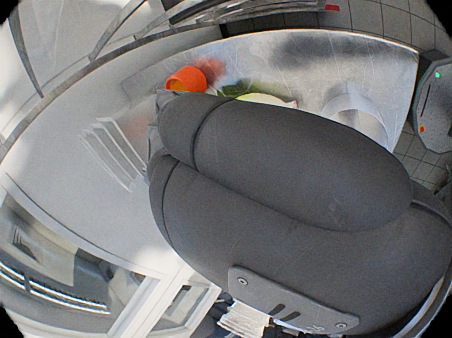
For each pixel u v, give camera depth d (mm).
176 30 460
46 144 280
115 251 538
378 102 143
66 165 352
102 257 476
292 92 219
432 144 336
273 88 232
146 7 397
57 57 226
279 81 217
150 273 714
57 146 315
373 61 112
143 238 669
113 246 530
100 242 477
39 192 268
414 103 340
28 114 166
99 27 297
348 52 127
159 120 50
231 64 234
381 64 106
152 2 403
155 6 424
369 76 129
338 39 123
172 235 54
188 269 1027
